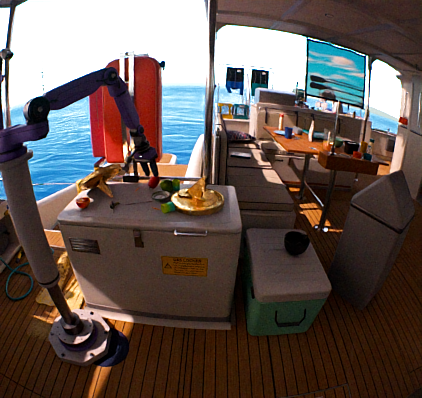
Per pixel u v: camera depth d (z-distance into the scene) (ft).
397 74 10.133
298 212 8.001
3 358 2.584
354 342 3.504
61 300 2.987
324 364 3.215
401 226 3.187
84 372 2.952
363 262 3.999
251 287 3.677
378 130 15.987
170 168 18.835
